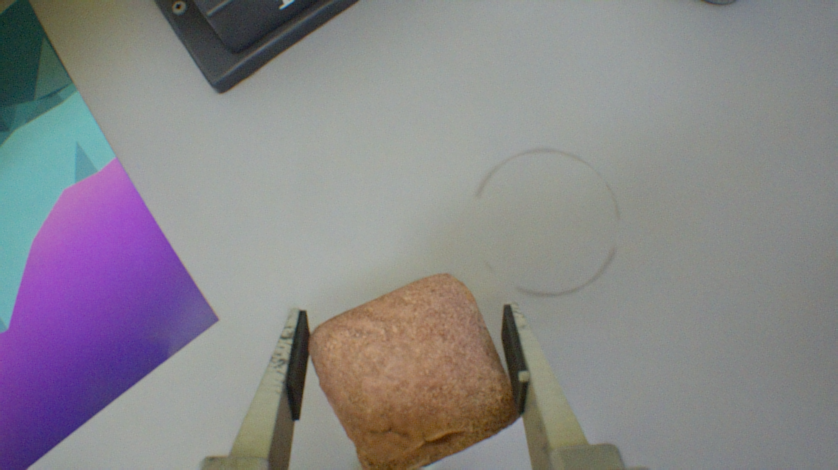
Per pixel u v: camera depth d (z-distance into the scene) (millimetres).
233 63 263
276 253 262
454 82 270
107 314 260
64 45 281
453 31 274
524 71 270
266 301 259
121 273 263
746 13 271
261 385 152
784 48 268
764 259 254
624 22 272
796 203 257
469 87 270
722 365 249
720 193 259
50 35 282
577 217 260
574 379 250
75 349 258
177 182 268
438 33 274
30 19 284
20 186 271
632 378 249
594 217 260
